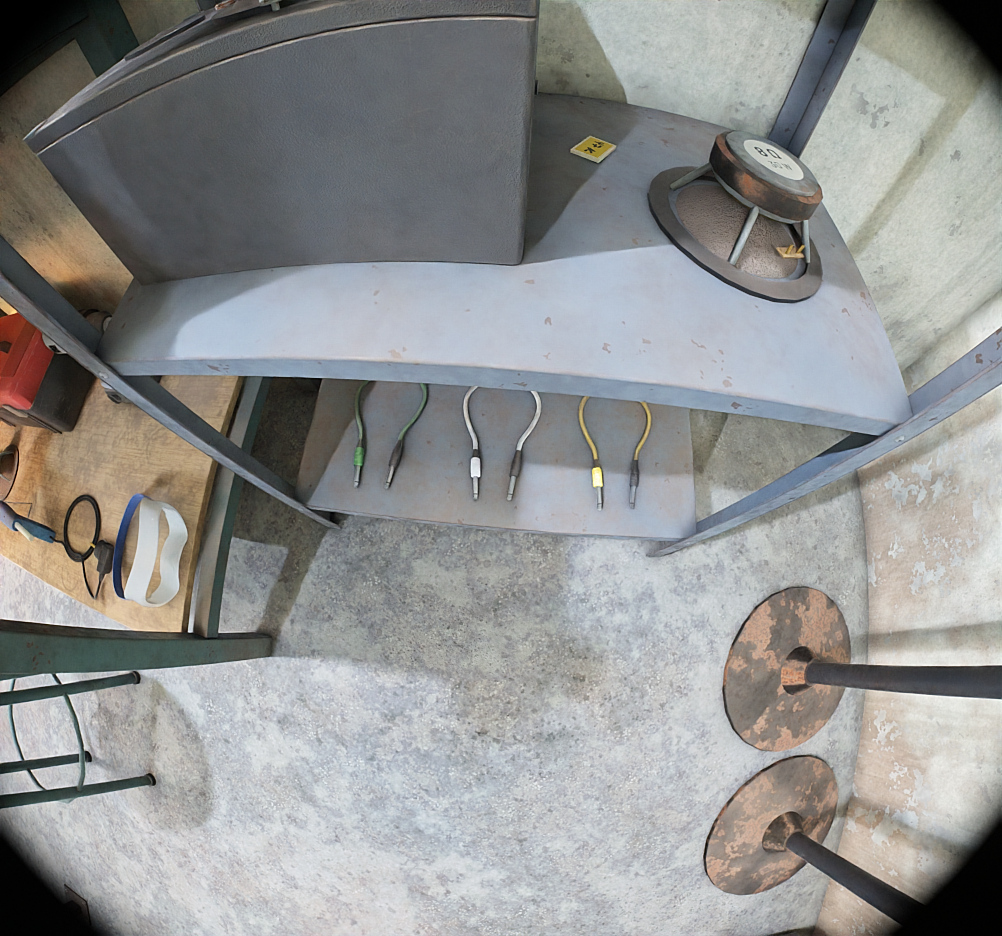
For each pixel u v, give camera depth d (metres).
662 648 0.655
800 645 0.615
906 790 0.362
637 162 0.271
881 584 0.627
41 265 0.491
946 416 0.164
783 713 0.573
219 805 0.518
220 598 0.517
